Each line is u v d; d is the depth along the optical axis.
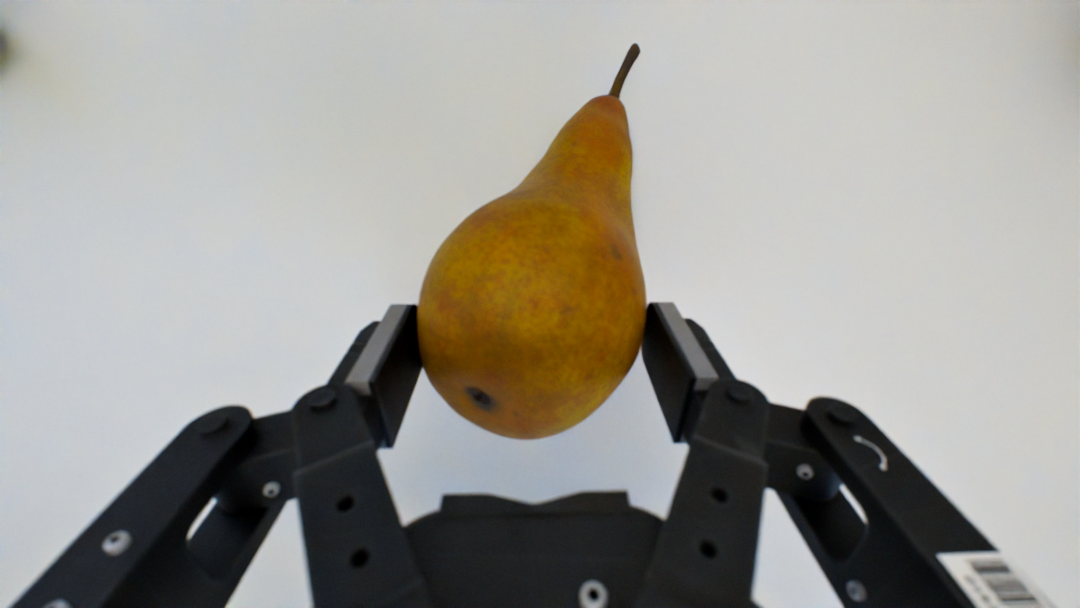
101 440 0.175
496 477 0.159
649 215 0.176
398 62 0.202
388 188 0.188
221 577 0.071
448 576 0.055
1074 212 0.162
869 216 0.168
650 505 0.153
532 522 0.062
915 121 0.175
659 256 0.172
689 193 0.176
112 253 0.193
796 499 0.086
